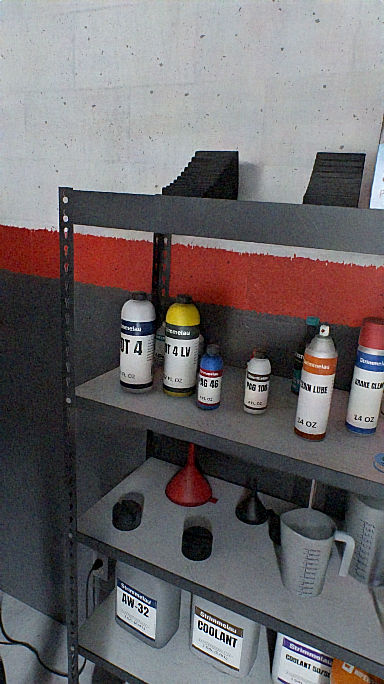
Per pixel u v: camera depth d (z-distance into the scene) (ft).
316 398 3.103
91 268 5.156
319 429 3.170
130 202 3.064
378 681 3.440
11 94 5.101
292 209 2.616
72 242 3.338
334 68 3.669
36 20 4.754
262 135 4.026
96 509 4.336
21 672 6.137
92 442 5.751
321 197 2.928
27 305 5.712
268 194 4.118
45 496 6.373
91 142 4.793
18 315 5.819
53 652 6.430
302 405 3.170
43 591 6.879
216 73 4.080
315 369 3.056
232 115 4.101
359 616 3.375
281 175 4.032
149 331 3.687
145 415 3.419
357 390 3.277
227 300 4.522
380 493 2.763
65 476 3.926
